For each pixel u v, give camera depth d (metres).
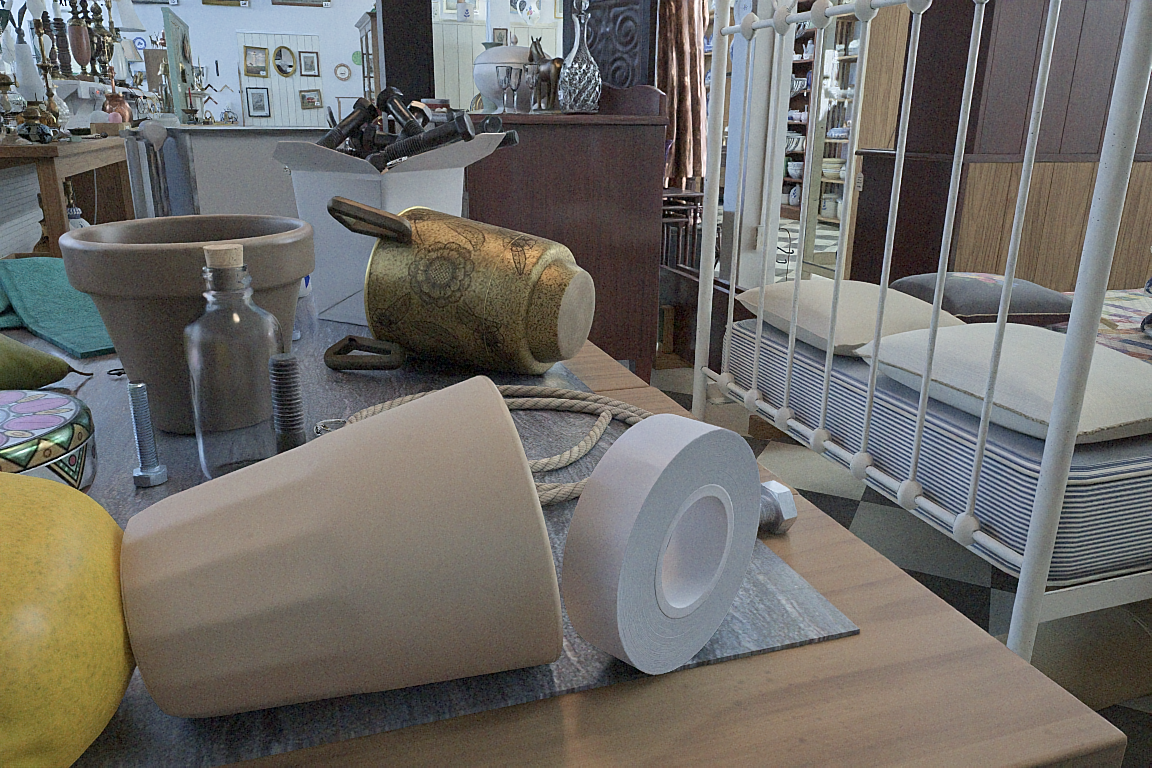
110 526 0.216
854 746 0.219
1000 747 0.220
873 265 2.670
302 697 0.214
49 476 0.310
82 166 3.409
